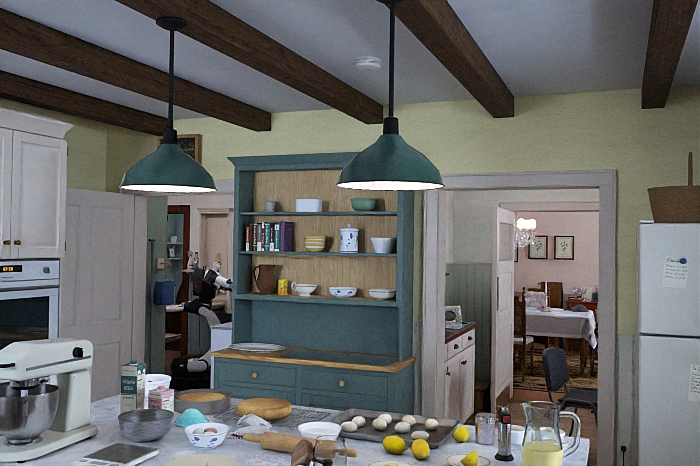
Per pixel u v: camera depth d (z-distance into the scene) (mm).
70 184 5089
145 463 2101
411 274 4393
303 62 3406
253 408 2574
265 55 3041
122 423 2282
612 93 4023
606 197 4006
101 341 5018
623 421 3959
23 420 2108
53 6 2723
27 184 3953
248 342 4840
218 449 2254
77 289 4825
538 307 9245
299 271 4737
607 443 3973
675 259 3146
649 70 3098
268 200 4843
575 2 2595
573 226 10637
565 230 10681
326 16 2795
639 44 3116
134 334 5378
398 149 2075
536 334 8411
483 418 2352
